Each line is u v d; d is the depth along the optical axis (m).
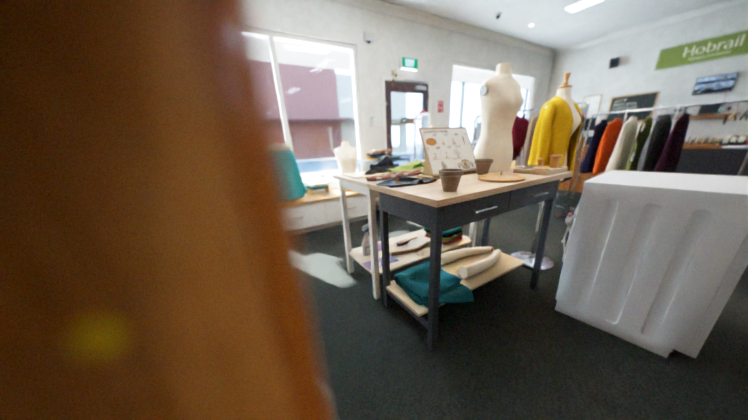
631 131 2.765
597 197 1.332
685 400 1.071
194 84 0.091
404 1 3.540
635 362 1.257
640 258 1.259
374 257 1.732
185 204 0.100
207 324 0.117
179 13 0.084
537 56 5.742
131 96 0.084
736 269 1.029
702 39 4.235
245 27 0.092
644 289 1.274
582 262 1.463
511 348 1.374
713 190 1.045
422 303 1.462
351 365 1.317
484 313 1.657
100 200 0.087
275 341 0.139
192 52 0.089
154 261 0.100
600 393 1.116
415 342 1.446
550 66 6.107
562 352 1.334
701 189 1.071
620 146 2.712
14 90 0.071
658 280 1.224
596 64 5.448
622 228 1.283
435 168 1.524
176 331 0.111
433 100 4.543
